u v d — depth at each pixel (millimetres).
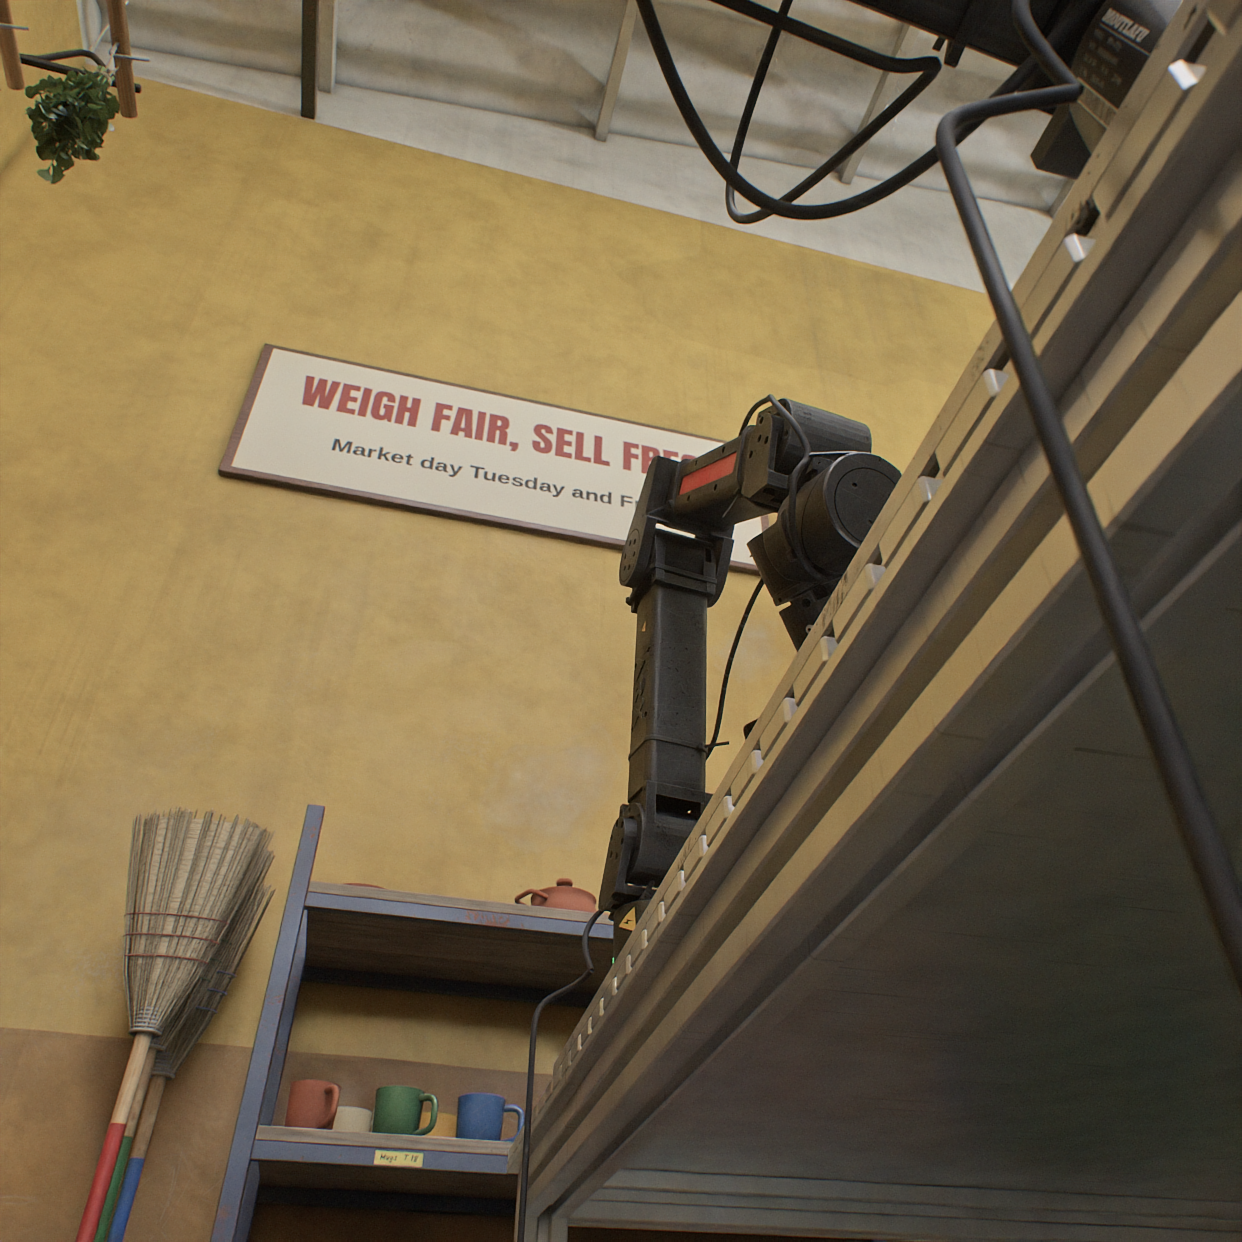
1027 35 263
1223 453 198
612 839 783
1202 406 192
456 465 2905
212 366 2926
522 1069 1998
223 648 2386
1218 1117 778
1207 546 222
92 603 2368
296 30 3854
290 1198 1751
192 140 3557
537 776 2398
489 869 2229
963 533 277
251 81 3882
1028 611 240
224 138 3614
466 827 2274
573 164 4133
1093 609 235
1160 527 214
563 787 2399
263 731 2286
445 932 1852
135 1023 1554
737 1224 935
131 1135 1542
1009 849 426
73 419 2679
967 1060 665
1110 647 250
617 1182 934
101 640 2317
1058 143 314
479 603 2662
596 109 4318
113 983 1902
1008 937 501
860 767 343
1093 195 220
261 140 3665
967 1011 589
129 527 2521
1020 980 548
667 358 3512
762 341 3723
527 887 2227
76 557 2431
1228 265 195
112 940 1946
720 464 786
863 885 369
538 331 3416
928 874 347
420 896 1761
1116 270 214
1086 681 259
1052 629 241
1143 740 359
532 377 3265
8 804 2047
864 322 3984
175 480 2645
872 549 342
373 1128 1616
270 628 2452
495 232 3699
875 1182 985
